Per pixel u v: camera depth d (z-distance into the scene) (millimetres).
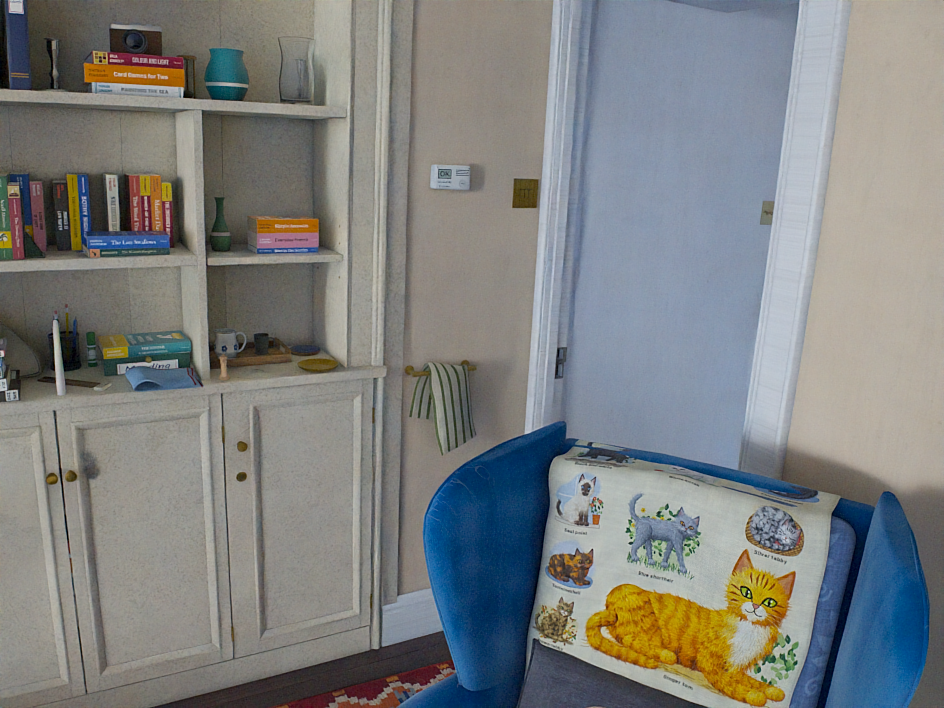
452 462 2582
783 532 1324
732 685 1359
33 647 2042
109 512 2058
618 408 2857
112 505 2057
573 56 2366
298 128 2367
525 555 1532
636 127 2587
